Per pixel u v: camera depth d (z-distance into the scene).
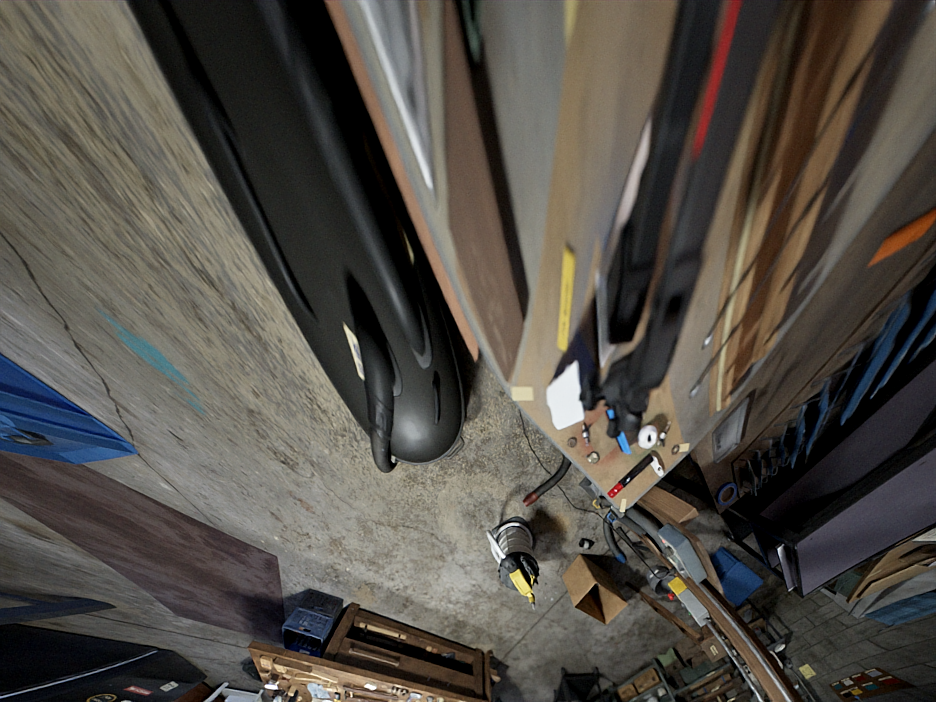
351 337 0.589
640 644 3.193
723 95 0.295
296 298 0.562
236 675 2.256
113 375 0.933
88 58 0.720
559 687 3.514
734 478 0.860
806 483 1.003
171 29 0.502
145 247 0.803
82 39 0.714
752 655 0.759
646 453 0.713
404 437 0.733
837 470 0.988
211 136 0.528
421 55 0.385
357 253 0.545
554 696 3.869
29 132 0.763
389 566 1.730
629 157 0.431
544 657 3.146
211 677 2.214
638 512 0.979
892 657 1.735
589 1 0.396
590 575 1.753
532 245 0.442
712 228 0.474
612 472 0.778
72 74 0.729
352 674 1.608
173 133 0.735
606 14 0.400
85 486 1.137
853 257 0.595
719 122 0.299
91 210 0.792
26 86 0.742
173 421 0.979
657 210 0.386
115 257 0.818
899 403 0.880
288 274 0.550
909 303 0.620
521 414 1.031
